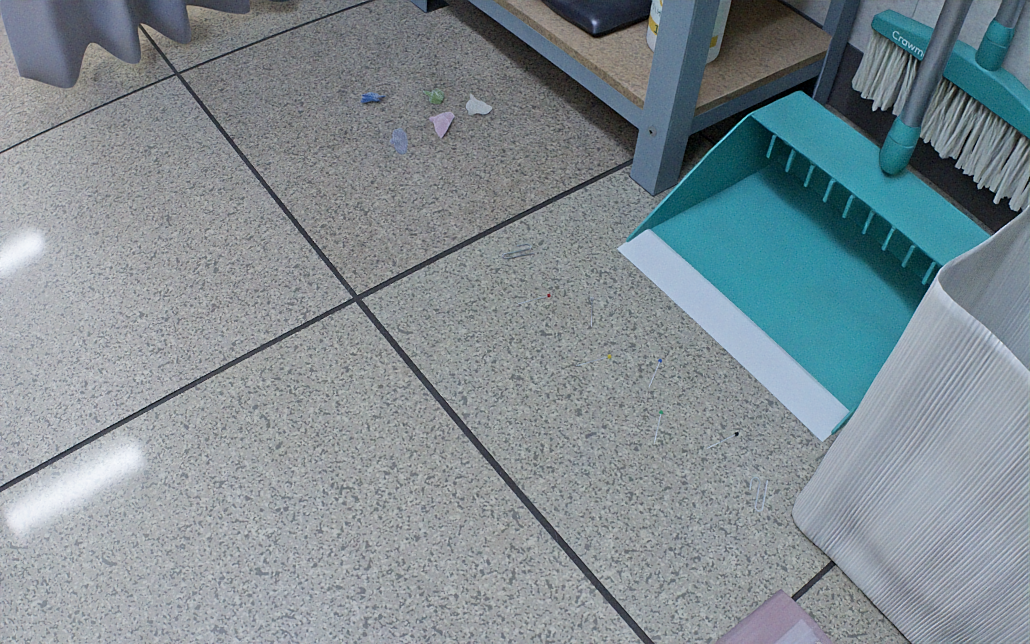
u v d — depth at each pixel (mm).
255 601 616
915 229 755
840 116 1019
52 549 626
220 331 768
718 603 634
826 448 724
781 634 601
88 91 984
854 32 951
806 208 904
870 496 578
